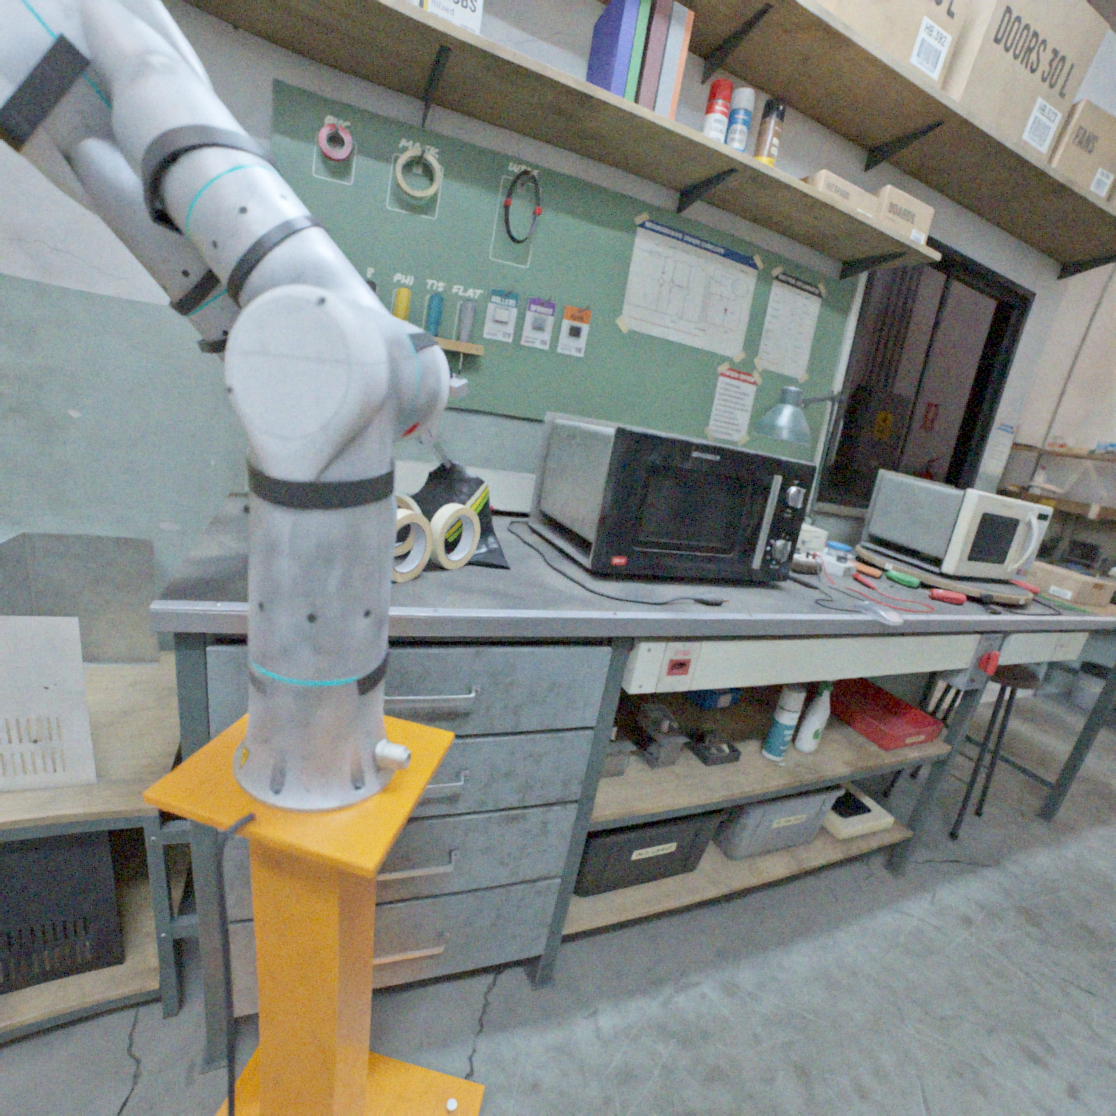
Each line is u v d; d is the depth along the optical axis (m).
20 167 0.984
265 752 0.483
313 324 0.373
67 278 1.051
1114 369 3.625
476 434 1.487
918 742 1.555
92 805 0.828
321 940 0.557
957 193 1.772
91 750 0.850
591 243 1.416
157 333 1.138
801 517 1.228
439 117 1.204
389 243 1.244
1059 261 2.118
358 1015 0.666
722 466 1.106
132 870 1.157
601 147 1.281
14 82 0.440
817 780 1.342
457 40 0.953
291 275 0.455
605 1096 0.994
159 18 0.461
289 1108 0.646
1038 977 1.408
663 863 1.328
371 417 0.419
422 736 0.631
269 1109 0.652
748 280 1.615
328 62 1.082
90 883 0.902
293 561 0.433
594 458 1.147
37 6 0.435
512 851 1.006
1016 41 1.405
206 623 0.679
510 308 1.389
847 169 1.636
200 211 0.444
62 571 1.127
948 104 1.378
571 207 1.367
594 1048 1.077
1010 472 4.211
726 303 1.613
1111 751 2.881
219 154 0.440
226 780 0.497
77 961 0.939
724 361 1.674
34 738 0.812
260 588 0.448
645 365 1.584
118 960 0.967
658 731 1.280
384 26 0.947
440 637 0.844
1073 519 3.800
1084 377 3.771
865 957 1.387
